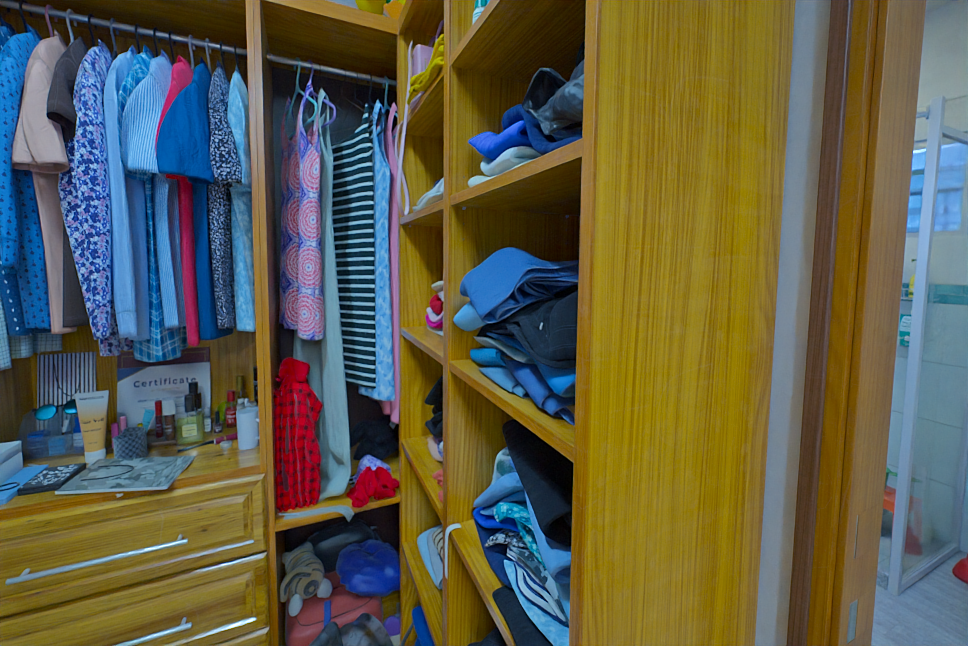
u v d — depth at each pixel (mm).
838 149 579
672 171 543
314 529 1922
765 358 664
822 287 600
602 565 539
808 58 622
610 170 498
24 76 1072
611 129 494
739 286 622
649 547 576
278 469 1442
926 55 2427
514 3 714
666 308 557
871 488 647
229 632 1299
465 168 978
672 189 546
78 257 1119
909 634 1785
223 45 1420
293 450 1432
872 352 617
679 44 533
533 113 646
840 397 591
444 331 1012
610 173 498
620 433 536
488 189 764
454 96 953
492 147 783
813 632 628
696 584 628
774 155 636
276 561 1379
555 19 759
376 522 2049
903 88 600
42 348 1335
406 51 1428
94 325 1126
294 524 1382
